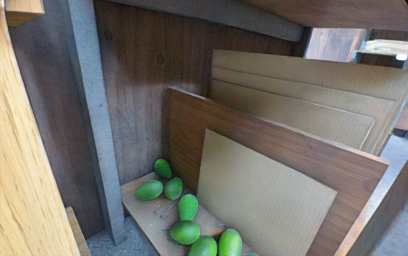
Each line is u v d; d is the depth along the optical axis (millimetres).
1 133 112
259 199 428
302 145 344
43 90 423
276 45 1083
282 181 378
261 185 417
